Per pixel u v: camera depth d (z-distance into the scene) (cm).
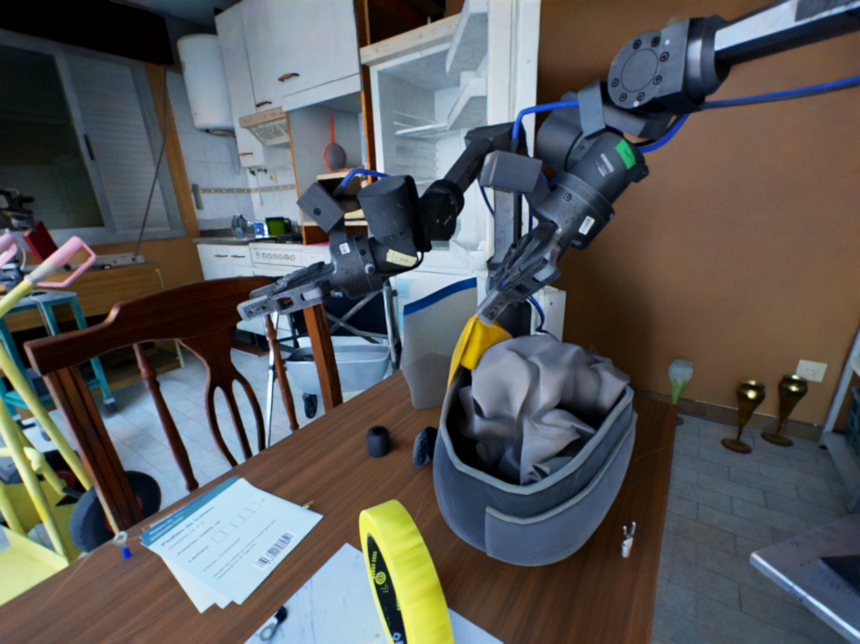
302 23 187.9
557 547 31.4
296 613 31.3
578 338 215.3
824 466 153.2
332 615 31.0
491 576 33.7
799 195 149.5
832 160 141.9
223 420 207.0
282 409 215.6
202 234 316.3
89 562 36.8
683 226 173.2
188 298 63.2
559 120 40.6
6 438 104.9
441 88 203.5
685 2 151.9
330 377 83.6
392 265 46.8
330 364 83.6
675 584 109.7
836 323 154.0
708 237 169.3
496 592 32.3
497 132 62.4
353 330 171.0
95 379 211.9
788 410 163.8
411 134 195.9
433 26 146.4
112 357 277.5
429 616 22.3
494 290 43.8
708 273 173.0
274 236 289.5
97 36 240.2
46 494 137.1
